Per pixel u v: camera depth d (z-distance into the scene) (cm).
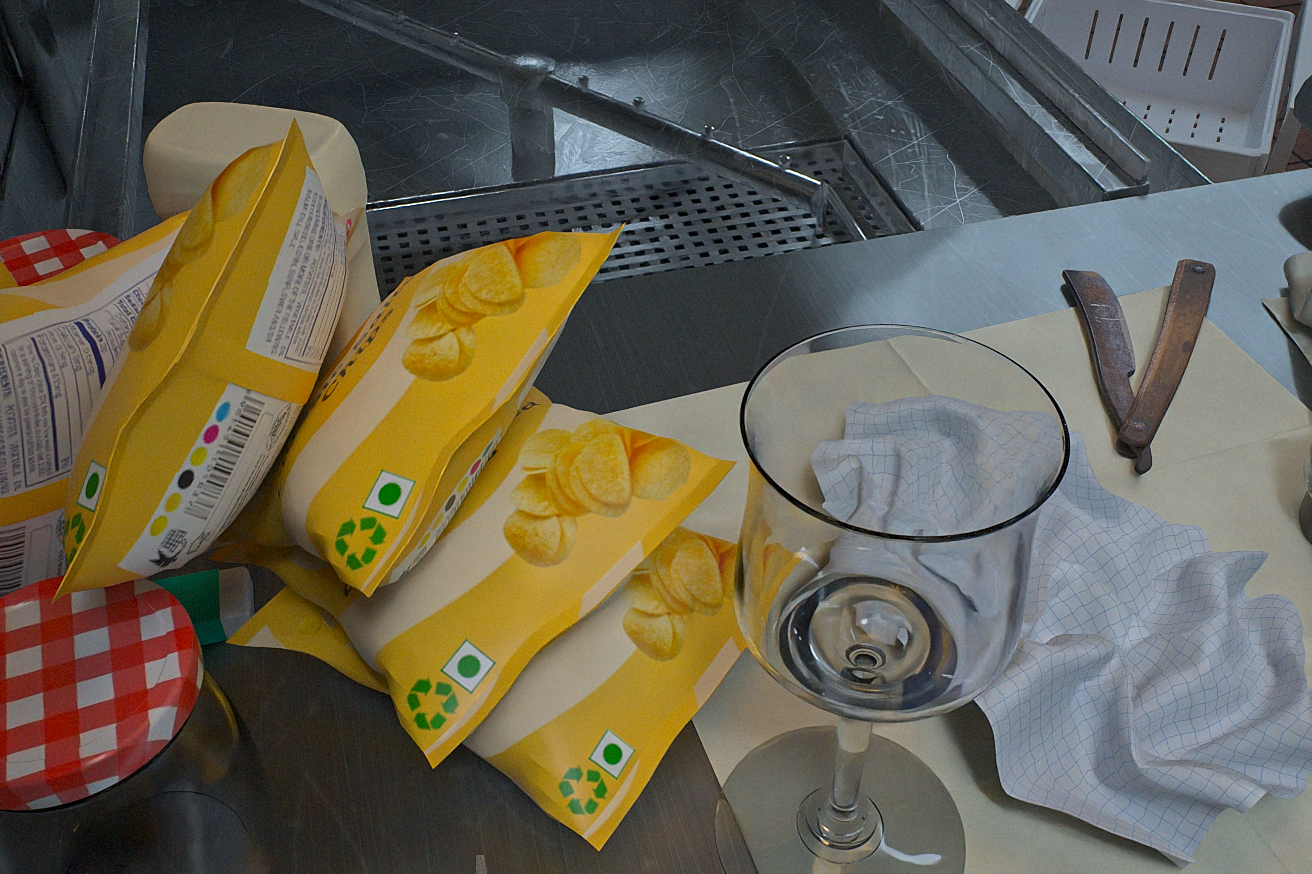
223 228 29.6
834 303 59.7
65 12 96.6
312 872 38.4
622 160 92.6
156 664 31.9
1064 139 71.0
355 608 37.0
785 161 78.9
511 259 34.6
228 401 30.5
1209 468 51.0
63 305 33.9
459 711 34.4
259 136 42.7
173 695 31.1
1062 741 39.5
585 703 38.3
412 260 86.9
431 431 32.3
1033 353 56.6
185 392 29.5
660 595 40.8
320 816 39.9
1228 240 63.3
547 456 37.6
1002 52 78.6
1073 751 39.7
